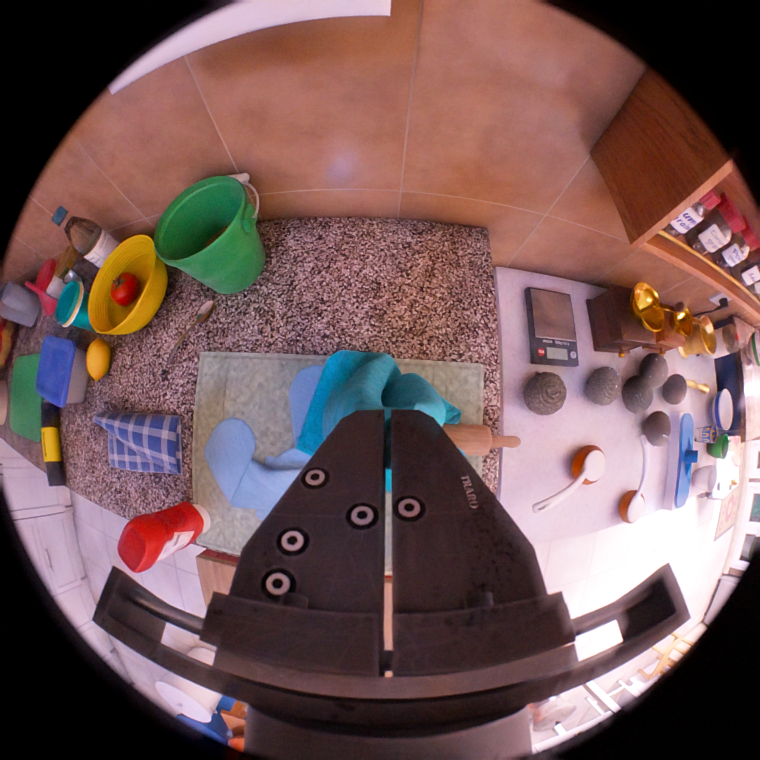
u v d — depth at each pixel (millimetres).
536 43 128
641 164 175
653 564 1169
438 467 82
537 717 646
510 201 399
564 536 503
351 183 389
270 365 415
